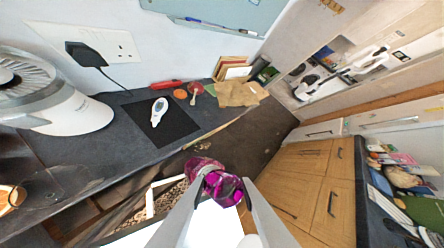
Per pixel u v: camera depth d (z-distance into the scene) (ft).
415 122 2.424
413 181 2.142
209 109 1.455
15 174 0.628
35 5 0.482
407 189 2.350
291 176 3.088
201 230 0.981
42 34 0.549
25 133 0.723
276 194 2.793
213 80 1.821
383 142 2.940
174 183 3.110
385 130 2.776
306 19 4.782
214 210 1.095
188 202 0.214
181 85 1.485
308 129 5.212
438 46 5.540
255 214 0.192
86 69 0.803
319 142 3.922
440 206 1.804
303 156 3.656
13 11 0.469
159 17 0.748
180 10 0.758
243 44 1.497
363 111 4.396
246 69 1.815
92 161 0.776
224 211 1.123
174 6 0.721
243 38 1.386
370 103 4.491
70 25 0.571
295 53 5.738
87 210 2.301
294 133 5.697
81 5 0.543
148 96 1.209
